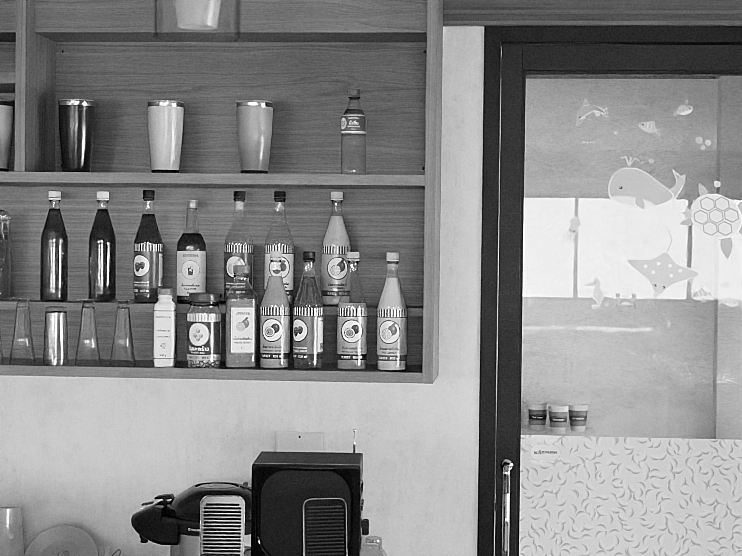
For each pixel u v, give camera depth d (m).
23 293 4.440
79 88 4.415
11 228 4.440
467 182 4.335
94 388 4.438
